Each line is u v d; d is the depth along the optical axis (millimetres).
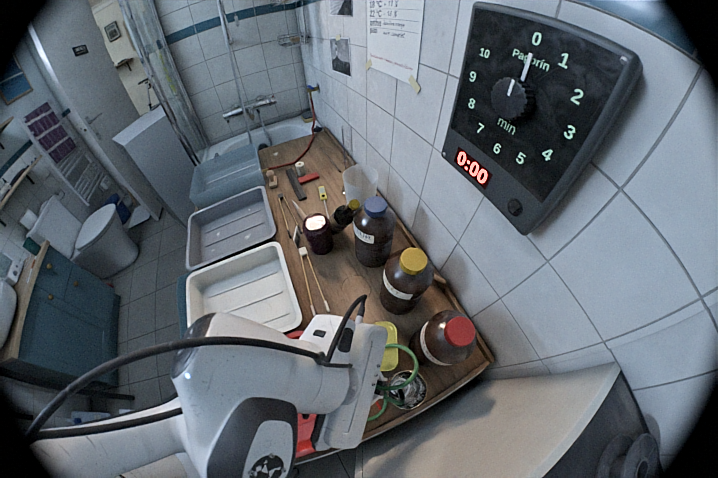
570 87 117
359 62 515
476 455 200
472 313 483
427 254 606
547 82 135
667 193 82
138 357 94
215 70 823
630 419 99
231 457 100
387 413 394
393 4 294
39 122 538
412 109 419
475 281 439
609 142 127
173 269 1268
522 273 308
